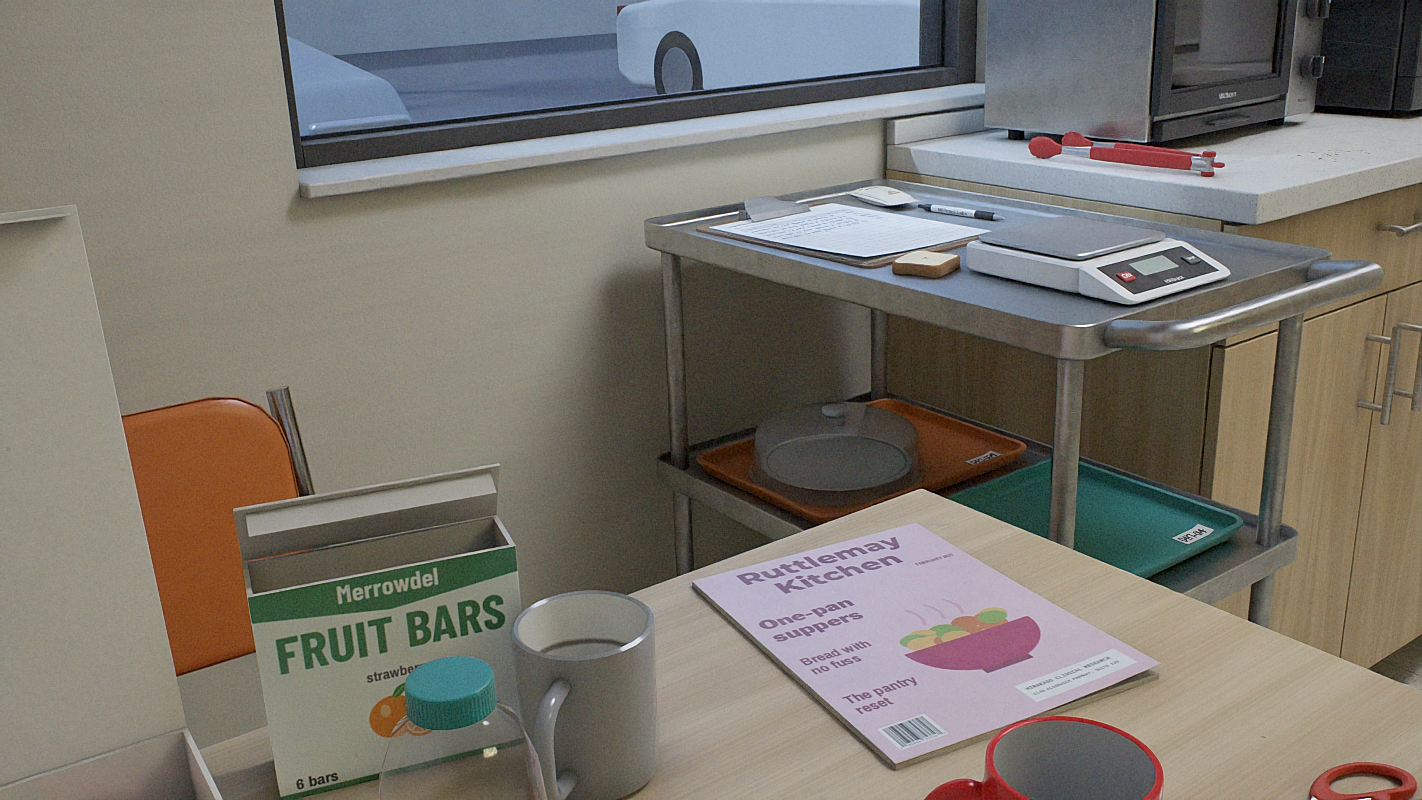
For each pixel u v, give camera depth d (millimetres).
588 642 801
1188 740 792
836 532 1089
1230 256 1461
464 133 1686
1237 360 1616
